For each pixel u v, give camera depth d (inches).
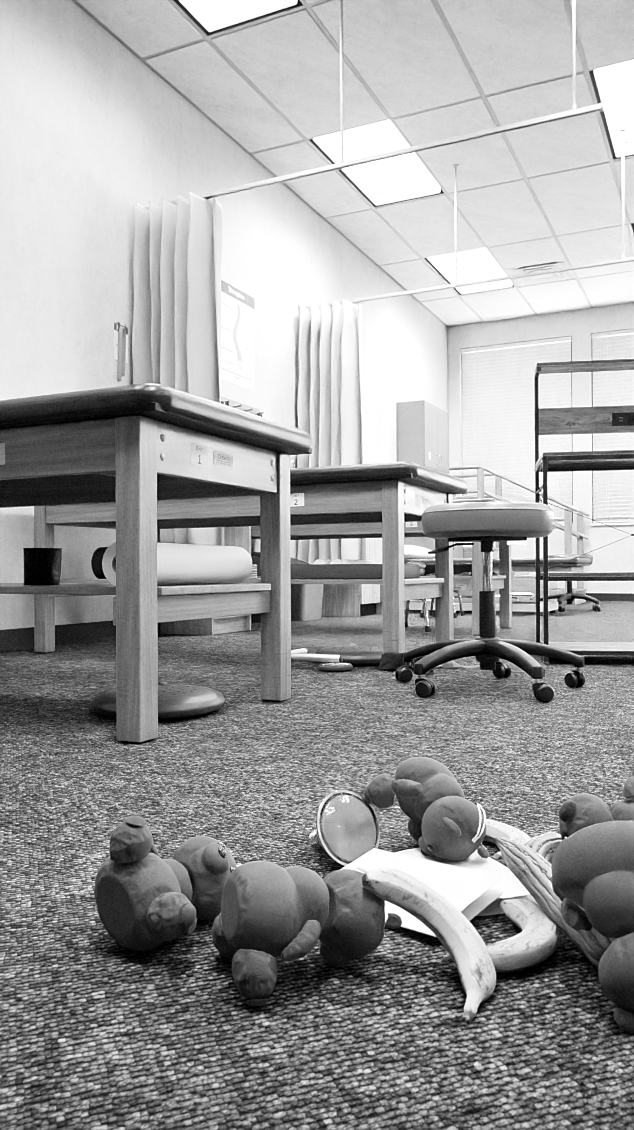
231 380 226.30
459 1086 23.75
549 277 335.48
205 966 31.03
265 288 243.48
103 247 180.01
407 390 351.91
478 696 96.87
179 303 182.00
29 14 161.17
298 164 240.98
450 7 174.00
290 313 257.42
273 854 43.24
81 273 173.81
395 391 339.08
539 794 54.55
